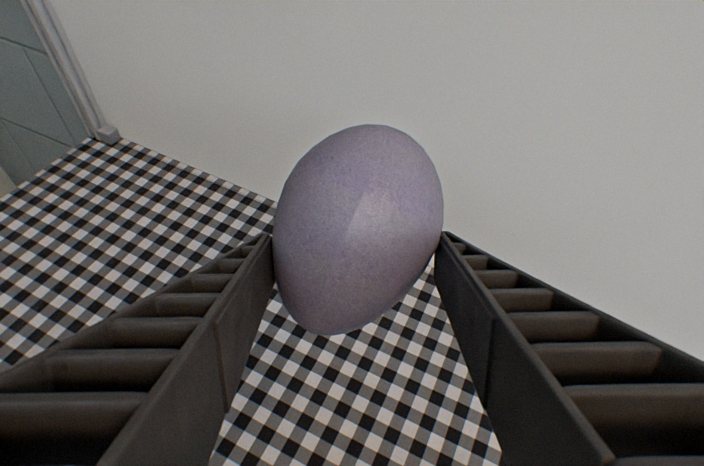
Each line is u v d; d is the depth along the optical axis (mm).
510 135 343
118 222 515
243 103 453
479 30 298
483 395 103
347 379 415
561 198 362
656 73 269
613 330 92
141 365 83
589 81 289
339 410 397
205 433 91
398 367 426
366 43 343
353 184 133
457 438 388
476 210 413
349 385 412
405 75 348
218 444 373
